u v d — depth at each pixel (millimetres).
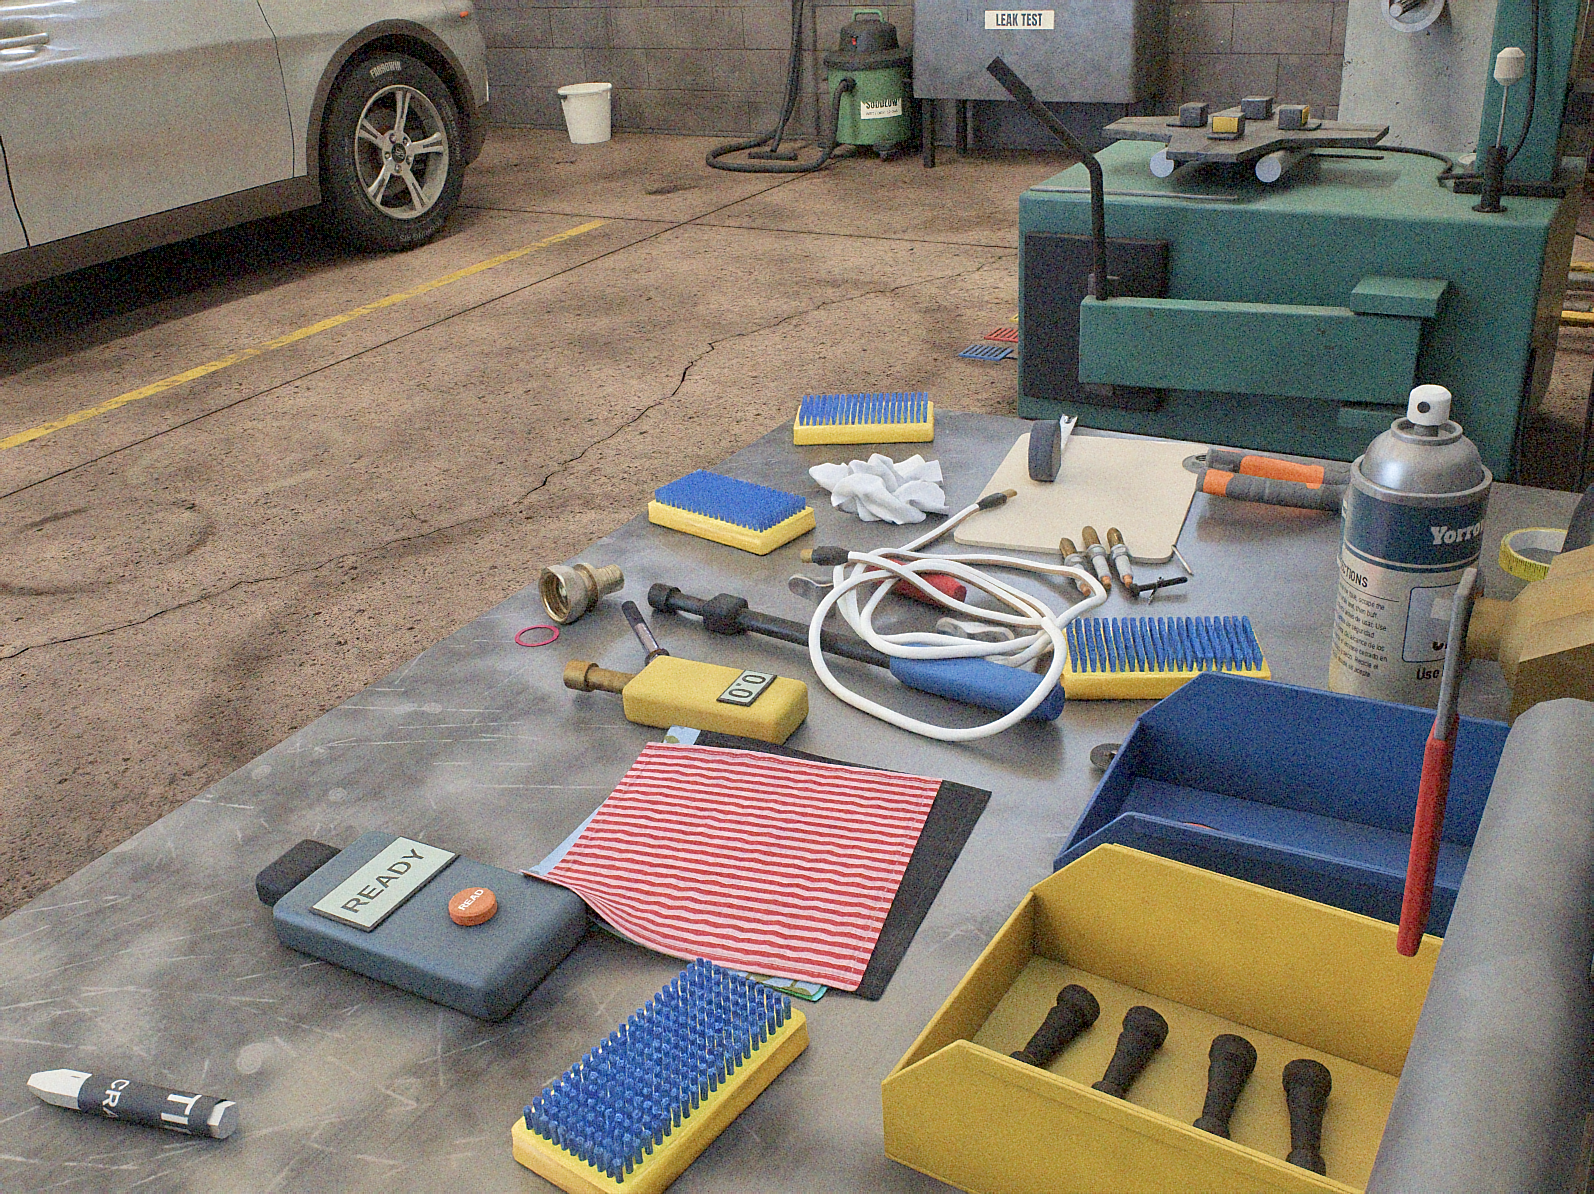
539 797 853
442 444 3903
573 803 845
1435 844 395
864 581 1003
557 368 4423
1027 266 3403
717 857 784
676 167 7099
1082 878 670
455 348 4669
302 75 5288
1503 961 245
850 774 846
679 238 5803
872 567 1059
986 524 1140
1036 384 3513
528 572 3171
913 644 934
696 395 4129
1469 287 2981
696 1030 645
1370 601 780
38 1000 723
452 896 730
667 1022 645
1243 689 777
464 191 6892
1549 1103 221
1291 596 1015
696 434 3855
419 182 5984
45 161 4556
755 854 785
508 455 3801
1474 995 240
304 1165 620
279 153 5285
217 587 3199
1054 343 3447
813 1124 624
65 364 4772
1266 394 3123
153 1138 639
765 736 873
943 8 6359
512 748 902
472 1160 617
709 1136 614
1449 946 259
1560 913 256
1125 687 904
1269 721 778
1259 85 6333
